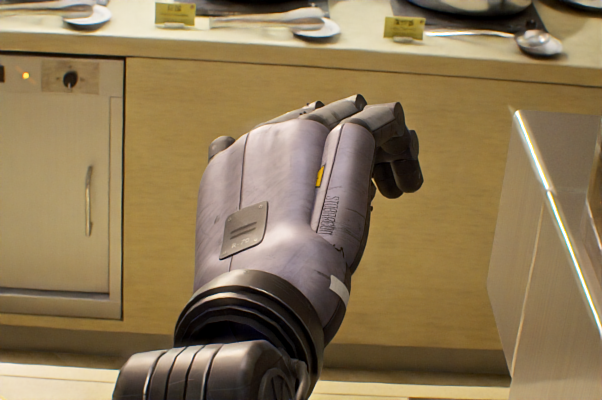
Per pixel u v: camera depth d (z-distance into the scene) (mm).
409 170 967
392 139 940
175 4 2809
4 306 3091
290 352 752
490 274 1286
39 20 2811
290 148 865
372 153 864
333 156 851
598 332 907
